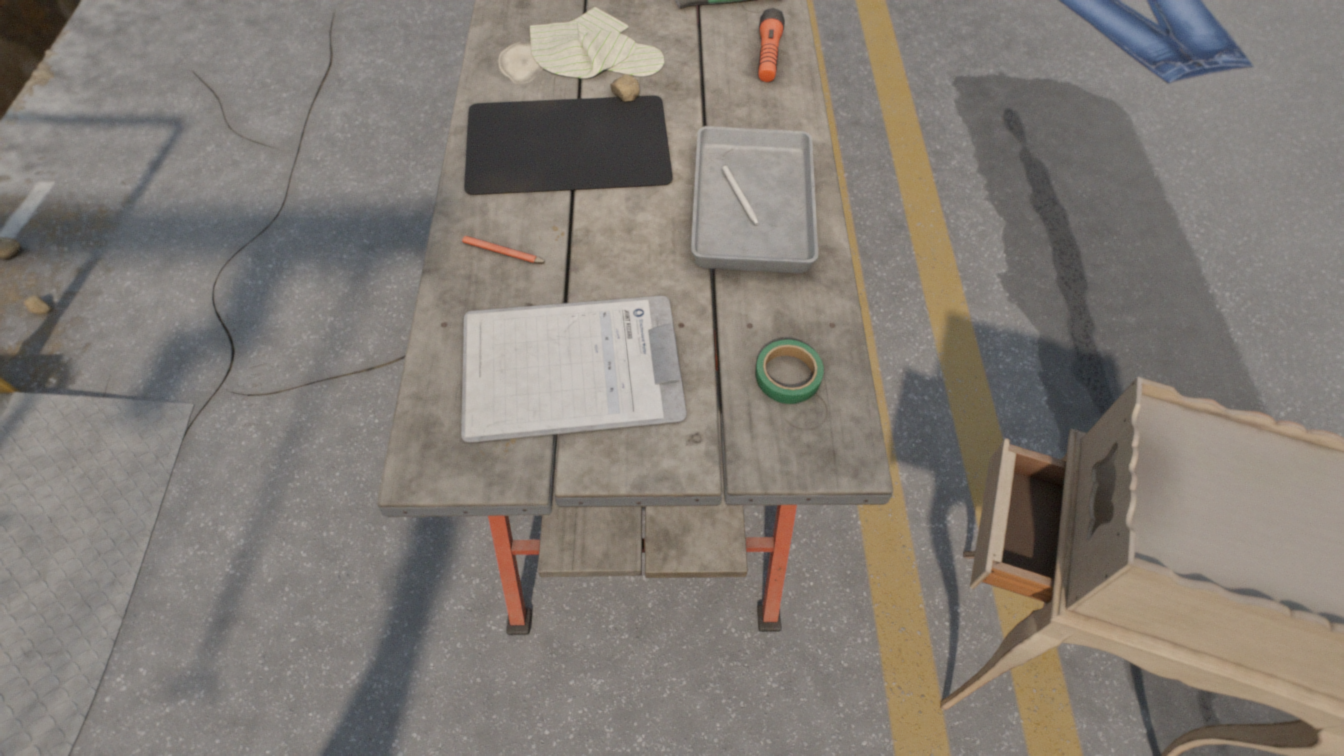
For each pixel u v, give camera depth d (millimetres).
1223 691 1249
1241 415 1187
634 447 1126
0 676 1678
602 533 1577
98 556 1824
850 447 1133
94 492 1900
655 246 1328
